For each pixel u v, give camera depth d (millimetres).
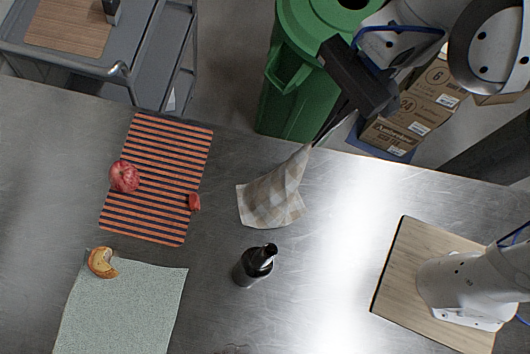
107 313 740
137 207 804
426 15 348
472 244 778
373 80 401
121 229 790
